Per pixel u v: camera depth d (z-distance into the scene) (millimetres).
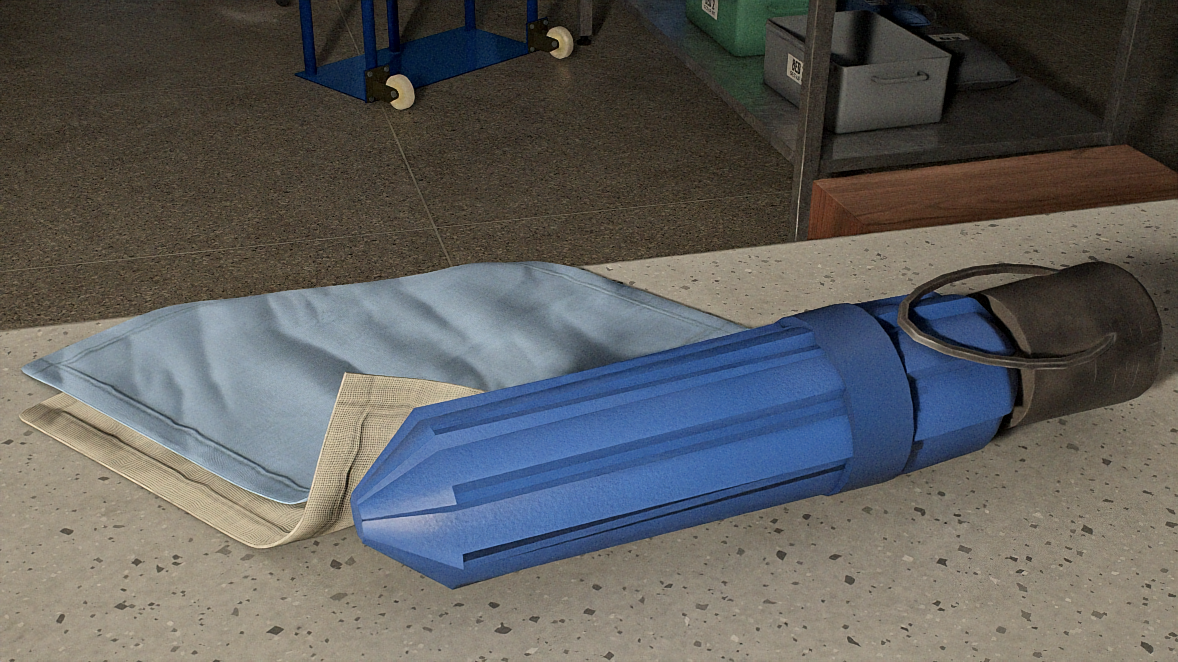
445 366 455
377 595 358
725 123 3813
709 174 3491
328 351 463
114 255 3042
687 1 3717
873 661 339
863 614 354
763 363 371
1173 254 543
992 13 4779
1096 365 404
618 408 356
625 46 4413
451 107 3899
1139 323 408
